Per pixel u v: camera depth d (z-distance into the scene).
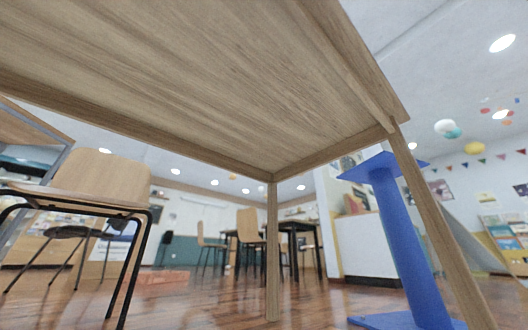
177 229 6.097
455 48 2.410
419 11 2.057
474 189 4.193
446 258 0.436
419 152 4.726
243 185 6.994
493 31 2.227
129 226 2.515
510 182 3.832
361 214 2.129
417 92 3.045
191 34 0.427
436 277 2.931
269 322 0.746
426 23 2.065
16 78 0.522
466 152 4.072
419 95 3.100
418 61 2.572
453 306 1.051
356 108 0.629
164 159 5.218
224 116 0.671
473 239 3.406
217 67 0.500
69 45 0.452
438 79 2.823
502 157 4.021
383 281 1.764
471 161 4.386
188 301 1.091
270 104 0.617
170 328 0.669
